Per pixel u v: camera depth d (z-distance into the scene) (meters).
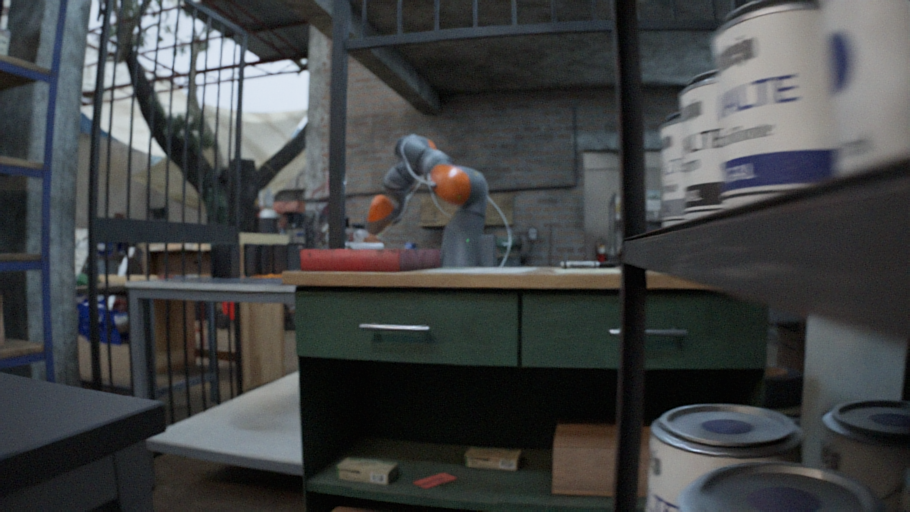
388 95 7.750
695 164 0.455
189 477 2.223
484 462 1.435
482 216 2.495
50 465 0.257
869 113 0.172
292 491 2.162
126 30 8.887
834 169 0.273
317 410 1.409
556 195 7.245
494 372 1.616
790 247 0.127
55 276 1.878
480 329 1.209
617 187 12.686
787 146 0.286
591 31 1.535
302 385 1.335
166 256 2.426
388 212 2.962
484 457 1.435
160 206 15.484
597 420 1.437
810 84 0.277
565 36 5.376
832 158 0.273
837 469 0.528
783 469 0.440
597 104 7.117
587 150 7.207
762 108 0.297
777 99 0.289
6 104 1.779
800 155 0.281
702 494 0.401
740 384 1.265
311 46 8.020
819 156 0.276
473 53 5.936
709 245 0.221
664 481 0.559
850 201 0.094
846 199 0.095
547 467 1.432
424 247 7.630
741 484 0.426
